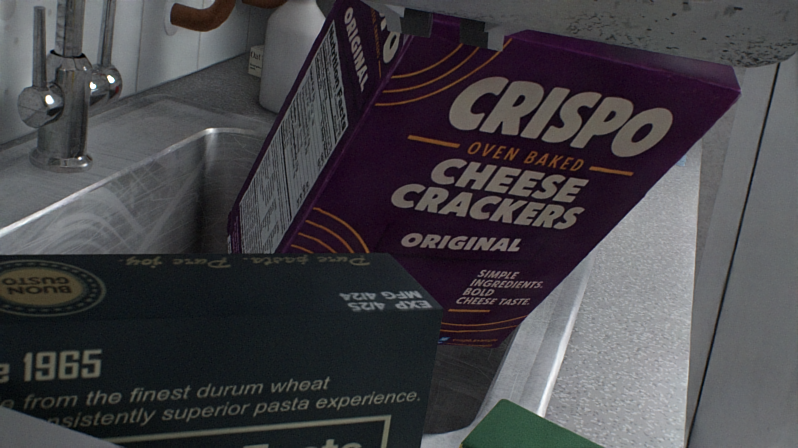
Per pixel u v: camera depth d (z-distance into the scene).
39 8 0.864
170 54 1.246
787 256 1.655
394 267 0.310
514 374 0.739
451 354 1.117
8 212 0.826
